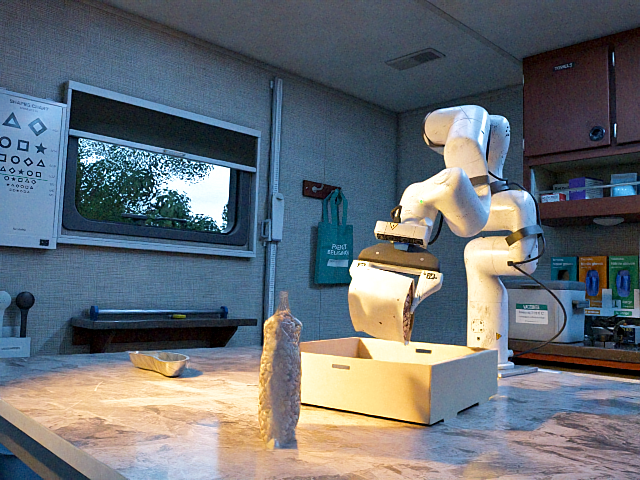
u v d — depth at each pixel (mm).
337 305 3105
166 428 728
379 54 2665
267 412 672
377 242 3361
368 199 3320
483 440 718
